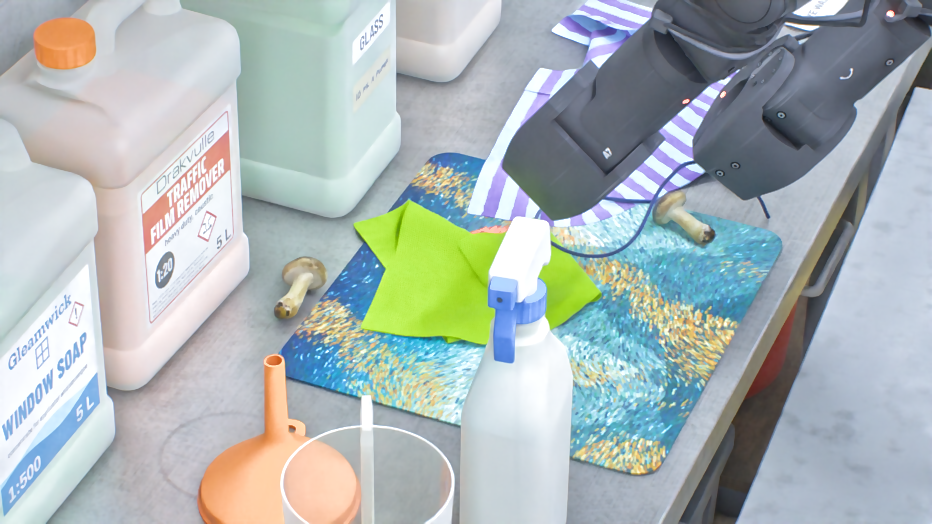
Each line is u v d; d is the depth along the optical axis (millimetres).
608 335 2119
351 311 2141
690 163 2217
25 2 2126
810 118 2149
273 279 2179
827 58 2128
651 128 1966
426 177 2294
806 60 2140
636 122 1957
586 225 2239
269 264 2196
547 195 2043
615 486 1978
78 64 1931
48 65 1930
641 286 2171
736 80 2197
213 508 1933
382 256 2199
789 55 2153
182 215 2047
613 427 2028
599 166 2000
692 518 2701
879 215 2304
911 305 2202
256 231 2233
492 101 2395
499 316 1756
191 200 2054
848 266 2244
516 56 2457
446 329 2110
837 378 2124
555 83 2412
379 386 2065
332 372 2079
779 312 2164
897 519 1990
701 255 2206
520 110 2380
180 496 1965
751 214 2258
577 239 2223
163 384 2069
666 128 2360
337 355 2096
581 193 2018
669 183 2292
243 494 1923
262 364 2090
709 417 2042
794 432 2070
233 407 2047
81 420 1954
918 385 2118
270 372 1887
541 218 2244
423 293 2156
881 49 2111
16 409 1852
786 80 2147
